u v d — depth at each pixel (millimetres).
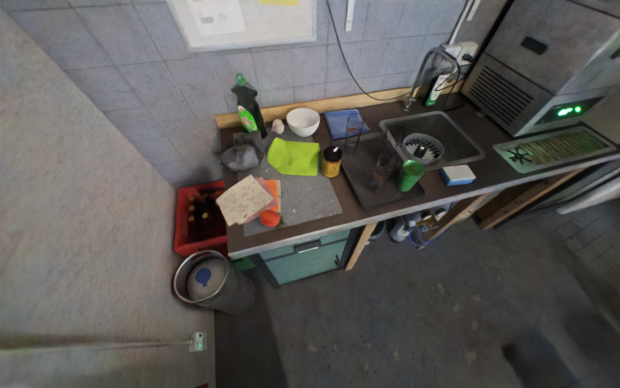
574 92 848
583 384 1233
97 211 700
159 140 982
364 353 1288
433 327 1373
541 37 827
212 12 670
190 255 1119
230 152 775
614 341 1354
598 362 1292
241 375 1218
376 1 782
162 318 888
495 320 1403
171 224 1130
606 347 1335
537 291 1510
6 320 430
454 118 1092
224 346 1291
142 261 851
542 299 1482
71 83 717
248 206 750
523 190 1440
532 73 879
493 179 871
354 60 935
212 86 859
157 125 923
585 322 1410
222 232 1314
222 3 660
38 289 494
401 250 1654
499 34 959
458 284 1524
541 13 812
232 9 677
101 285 652
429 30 921
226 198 777
